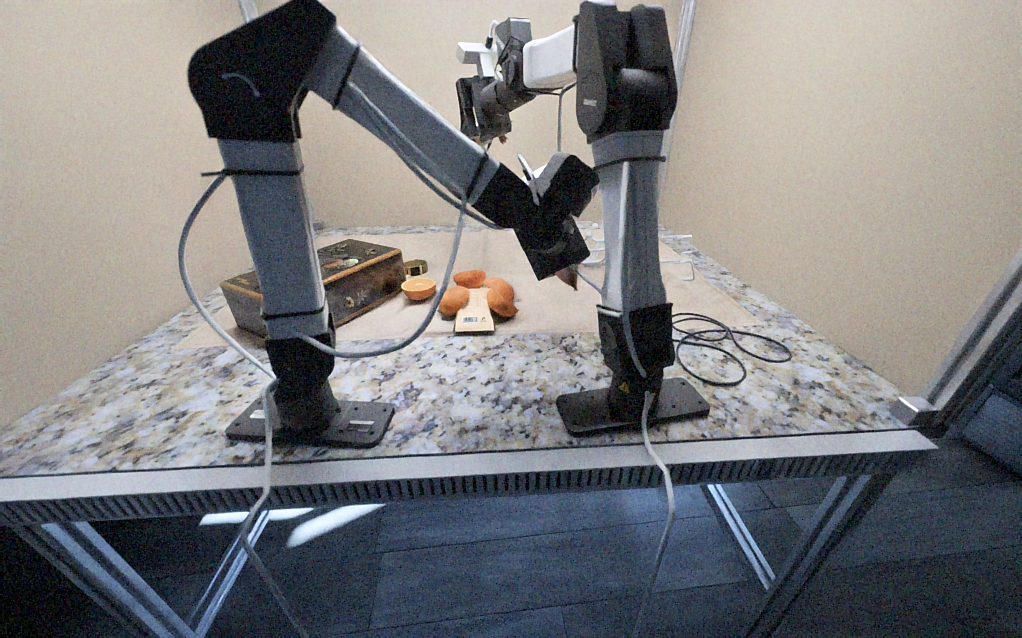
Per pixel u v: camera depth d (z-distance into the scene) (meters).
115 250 0.640
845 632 0.882
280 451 0.452
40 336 0.531
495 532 1.097
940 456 1.318
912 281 0.518
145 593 0.623
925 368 0.506
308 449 0.454
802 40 0.686
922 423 0.475
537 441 0.461
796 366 0.588
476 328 0.677
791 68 0.714
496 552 1.048
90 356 0.595
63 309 0.560
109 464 0.437
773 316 0.728
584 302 0.786
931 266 0.495
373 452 0.449
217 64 0.275
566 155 0.442
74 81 0.586
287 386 0.412
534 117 1.173
